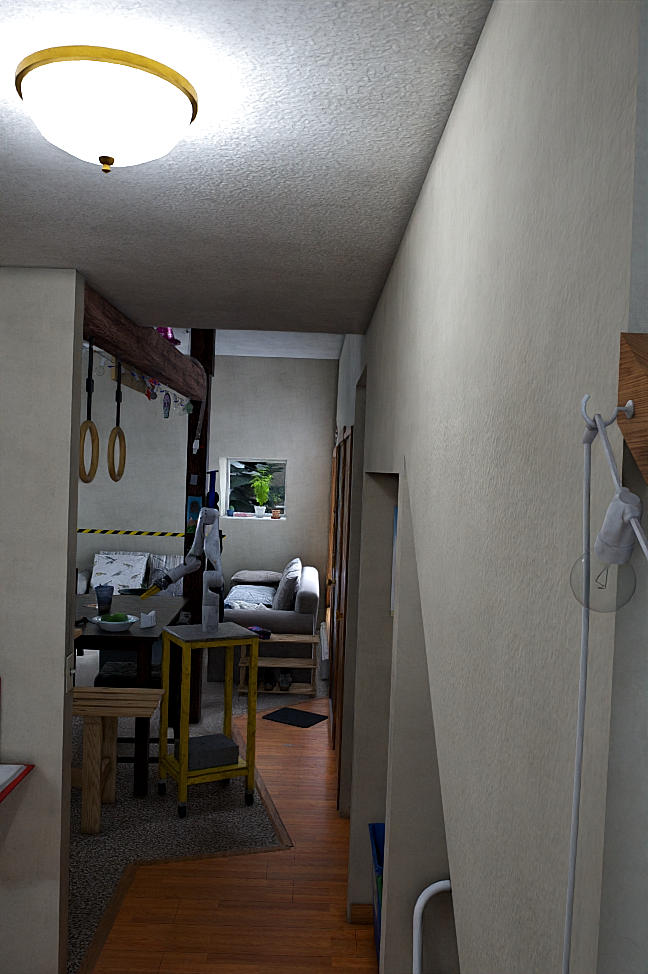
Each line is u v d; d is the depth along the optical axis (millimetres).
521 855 742
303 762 5081
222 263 2376
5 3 1045
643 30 528
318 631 9246
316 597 6908
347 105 1314
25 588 2530
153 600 5558
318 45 1129
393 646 1921
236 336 6422
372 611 3249
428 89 1248
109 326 3018
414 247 1780
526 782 736
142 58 1148
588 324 612
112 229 2064
